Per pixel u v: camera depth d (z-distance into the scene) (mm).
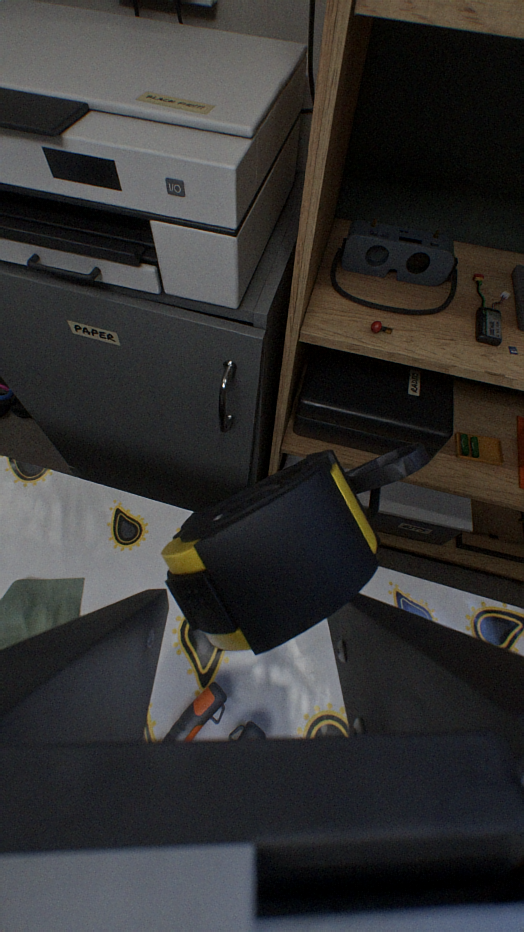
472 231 667
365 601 108
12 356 652
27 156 370
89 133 349
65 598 377
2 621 340
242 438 690
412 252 573
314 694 350
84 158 358
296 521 105
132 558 403
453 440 856
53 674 53
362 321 562
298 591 104
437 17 275
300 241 423
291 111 485
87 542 409
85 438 857
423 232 583
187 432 721
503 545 1090
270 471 898
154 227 399
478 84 517
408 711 68
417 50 505
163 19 545
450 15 272
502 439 865
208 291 450
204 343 510
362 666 94
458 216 653
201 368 555
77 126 355
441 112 549
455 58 502
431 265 584
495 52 489
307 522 106
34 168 378
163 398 645
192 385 595
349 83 393
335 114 341
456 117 550
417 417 733
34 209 455
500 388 939
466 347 547
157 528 421
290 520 104
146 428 748
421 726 63
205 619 111
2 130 355
